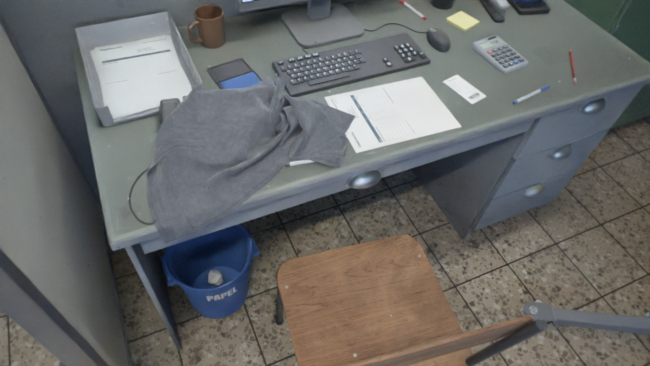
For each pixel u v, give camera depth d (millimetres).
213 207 979
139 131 1109
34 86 1336
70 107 1478
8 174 886
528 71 1348
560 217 1960
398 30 1443
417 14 1502
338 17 1448
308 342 1113
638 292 1756
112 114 1129
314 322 1145
